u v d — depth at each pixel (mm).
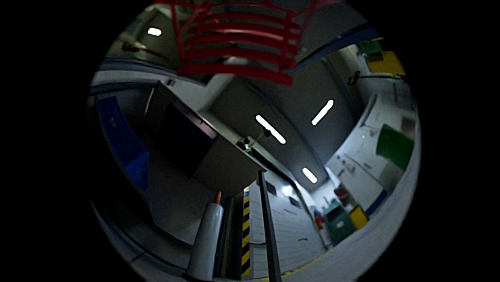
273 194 1703
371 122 1570
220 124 2752
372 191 922
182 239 394
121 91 219
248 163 885
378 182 857
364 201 1001
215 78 1707
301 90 2709
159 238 266
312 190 4523
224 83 2352
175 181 742
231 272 309
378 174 919
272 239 341
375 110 1440
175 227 433
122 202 189
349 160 2032
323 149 3546
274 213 1199
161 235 297
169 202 553
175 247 300
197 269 136
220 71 238
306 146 3446
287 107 2945
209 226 363
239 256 426
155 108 654
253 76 247
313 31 288
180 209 586
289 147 3482
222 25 157
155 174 605
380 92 1162
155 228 284
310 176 3967
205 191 937
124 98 286
